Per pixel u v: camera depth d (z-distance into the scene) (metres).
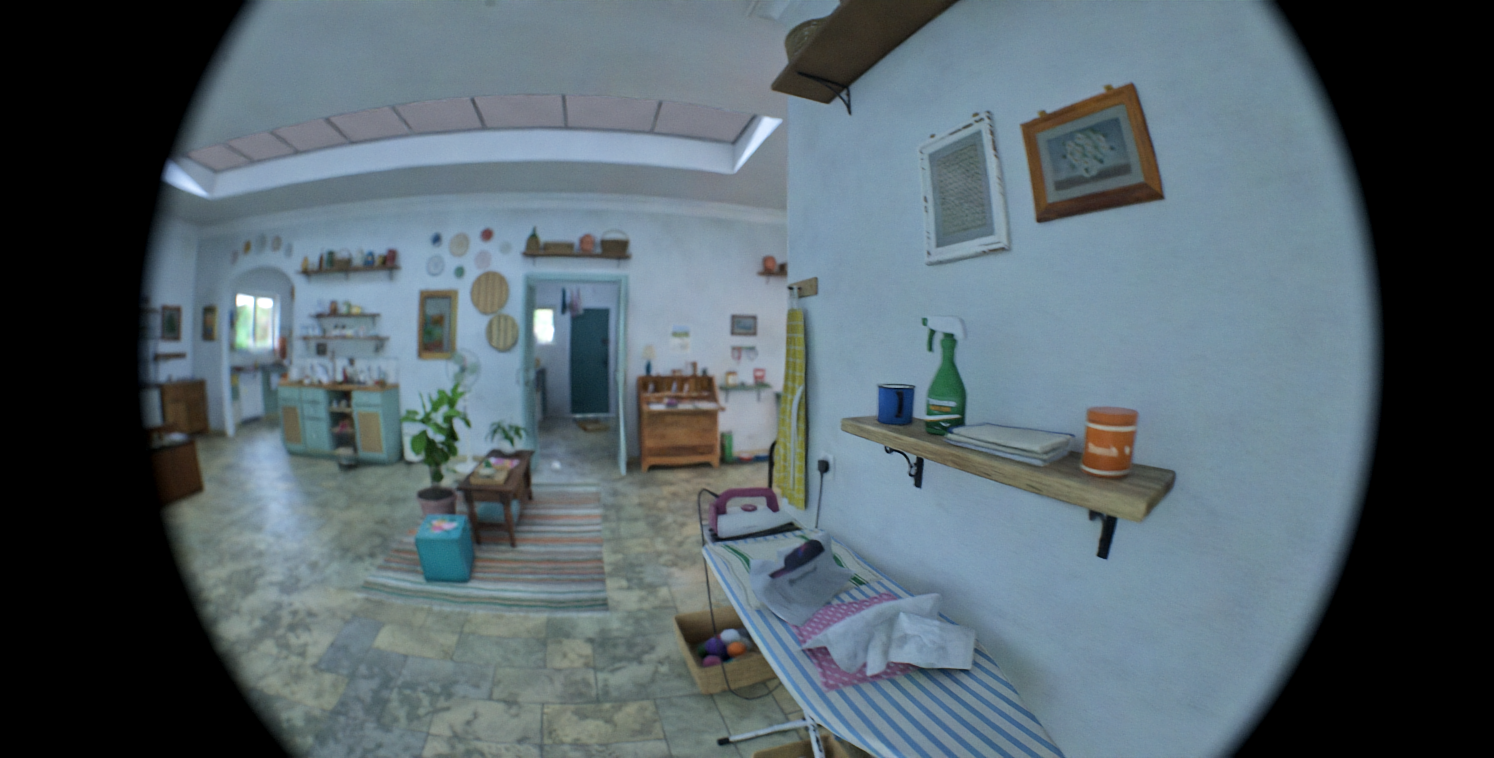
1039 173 0.596
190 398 1.873
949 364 0.744
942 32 0.767
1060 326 0.596
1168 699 0.256
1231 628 0.214
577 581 2.126
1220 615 0.238
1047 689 0.478
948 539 0.819
